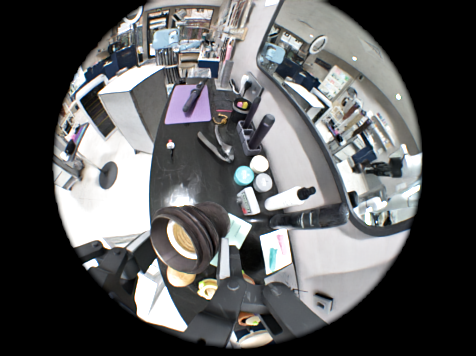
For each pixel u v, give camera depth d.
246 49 0.501
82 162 0.603
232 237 0.231
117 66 1.166
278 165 0.408
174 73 1.199
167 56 0.908
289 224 0.235
